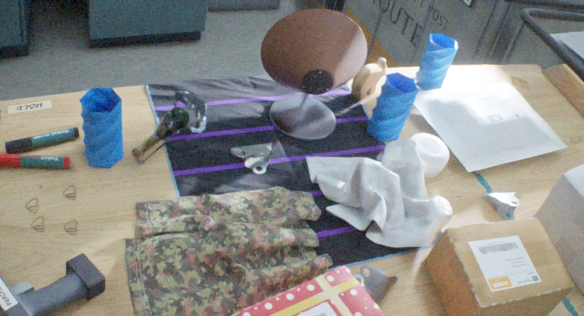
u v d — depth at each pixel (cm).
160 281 75.2
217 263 78.0
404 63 228.3
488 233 81.8
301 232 83.7
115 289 73.2
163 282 75.3
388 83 105.3
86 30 268.8
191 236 80.6
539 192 105.4
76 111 97.8
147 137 96.4
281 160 98.2
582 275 86.8
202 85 109.8
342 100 114.7
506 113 111.8
